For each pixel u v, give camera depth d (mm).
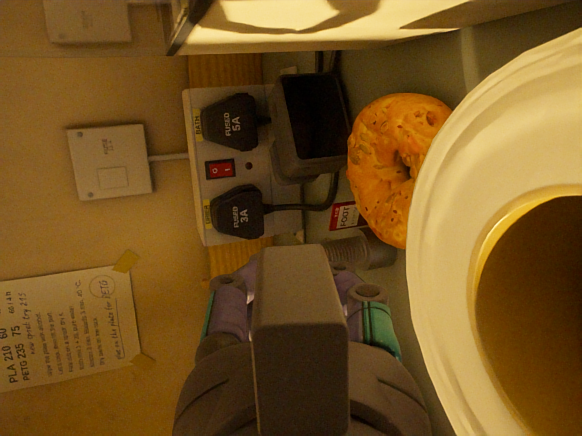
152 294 569
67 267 528
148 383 596
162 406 611
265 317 62
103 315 552
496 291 148
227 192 409
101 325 555
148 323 577
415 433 83
